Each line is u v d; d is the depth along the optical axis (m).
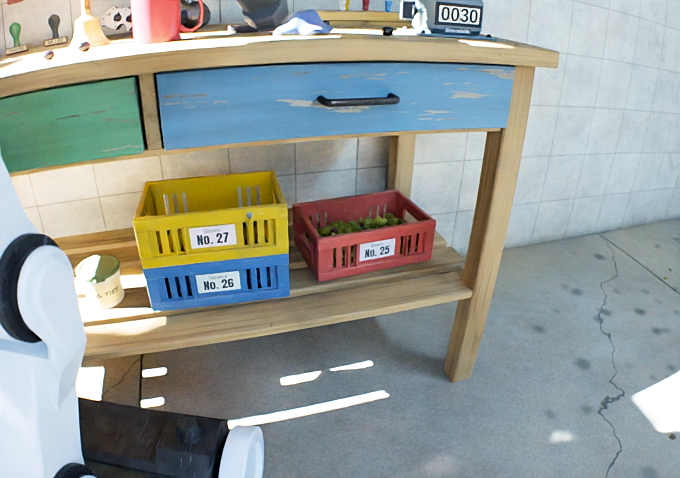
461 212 1.681
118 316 0.942
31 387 0.523
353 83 0.716
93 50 0.666
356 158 1.452
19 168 0.616
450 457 0.998
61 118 0.605
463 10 0.792
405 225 1.069
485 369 1.250
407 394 1.173
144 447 0.786
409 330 1.400
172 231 0.863
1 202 0.460
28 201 1.197
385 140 1.450
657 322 1.407
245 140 0.711
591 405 1.110
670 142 1.864
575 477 0.920
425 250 1.126
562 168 1.726
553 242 1.900
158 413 0.862
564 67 1.500
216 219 0.873
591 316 1.450
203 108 0.667
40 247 0.504
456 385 1.199
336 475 0.959
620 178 1.862
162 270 0.899
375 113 0.752
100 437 0.794
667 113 1.768
